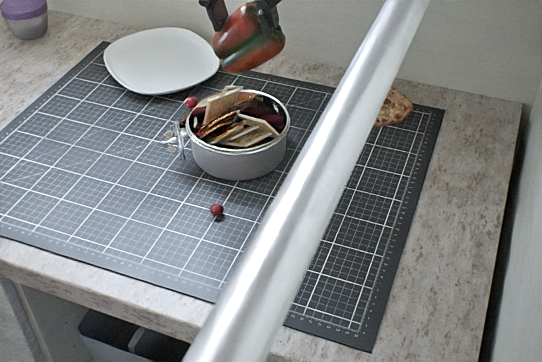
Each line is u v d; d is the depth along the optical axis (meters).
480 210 0.811
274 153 0.843
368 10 0.988
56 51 1.118
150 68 1.052
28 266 0.750
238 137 0.880
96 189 0.844
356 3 0.988
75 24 1.191
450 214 0.807
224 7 0.784
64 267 0.748
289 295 0.147
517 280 0.624
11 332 0.947
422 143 0.909
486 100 0.992
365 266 0.740
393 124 0.944
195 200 0.827
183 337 0.708
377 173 0.862
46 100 1.000
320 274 0.732
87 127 0.947
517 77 0.964
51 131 0.940
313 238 0.159
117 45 1.096
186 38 1.119
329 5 1.008
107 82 1.037
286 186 0.170
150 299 0.712
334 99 0.200
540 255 0.517
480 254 0.756
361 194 0.831
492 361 0.659
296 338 0.672
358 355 0.656
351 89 0.201
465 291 0.715
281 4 1.039
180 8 1.120
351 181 0.851
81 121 0.958
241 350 0.131
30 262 0.755
